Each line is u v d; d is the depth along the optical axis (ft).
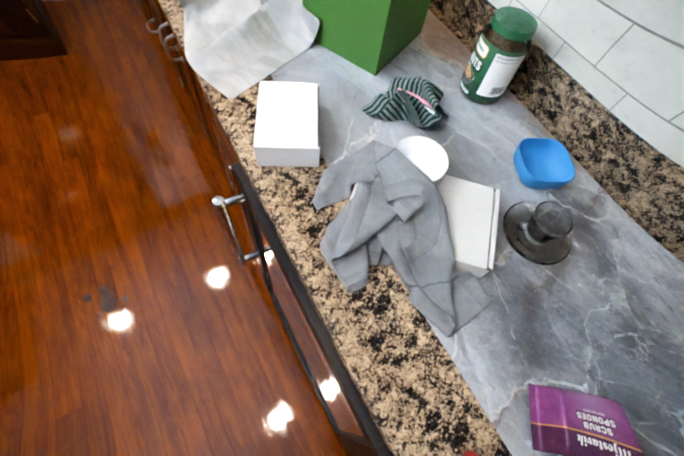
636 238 2.201
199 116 5.189
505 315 1.909
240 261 3.242
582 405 1.537
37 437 3.988
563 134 2.539
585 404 1.541
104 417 4.071
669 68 1.961
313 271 1.939
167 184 5.518
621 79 2.126
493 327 1.874
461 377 1.755
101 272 4.819
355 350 1.772
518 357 1.813
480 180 2.302
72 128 5.850
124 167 5.593
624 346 1.884
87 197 5.306
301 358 4.037
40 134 5.744
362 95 2.559
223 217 2.537
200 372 4.371
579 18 2.195
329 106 2.485
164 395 4.220
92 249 4.953
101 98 6.186
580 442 1.476
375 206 1.916
